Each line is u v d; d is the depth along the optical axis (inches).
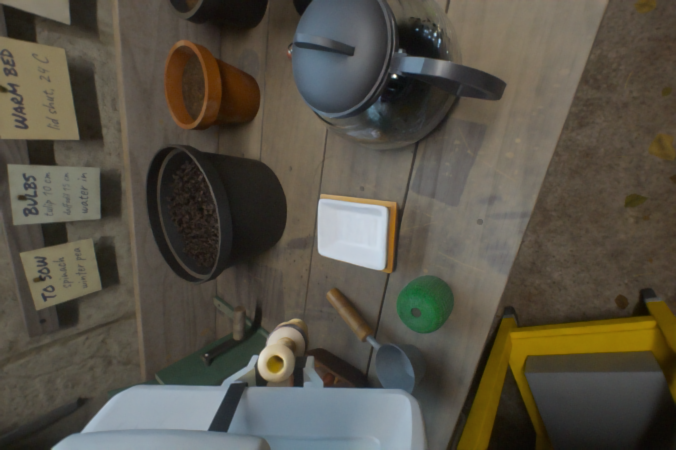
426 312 14.07
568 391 31.83
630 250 36.47
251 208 18.57
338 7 9.65
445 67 8.83
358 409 7.24
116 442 3.37
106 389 24.36
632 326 31.33
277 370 9.01
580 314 40.51
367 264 16.12
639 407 28.65
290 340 10.50
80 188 18.52
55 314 19.47
